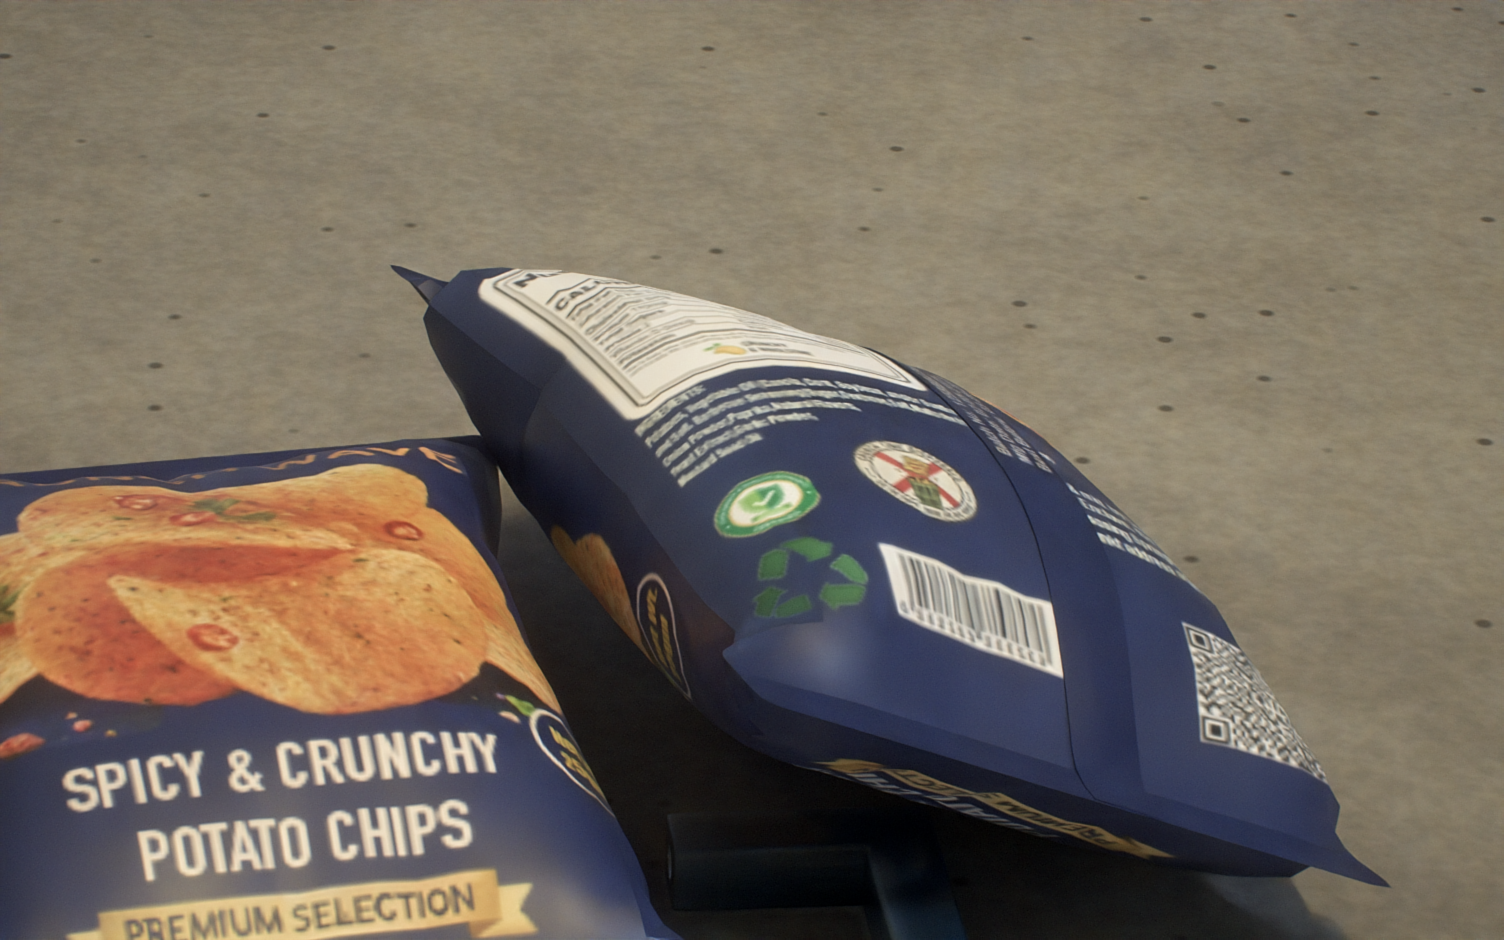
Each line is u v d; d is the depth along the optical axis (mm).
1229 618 652
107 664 532
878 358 601
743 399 571
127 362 712
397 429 695
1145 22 864
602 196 778
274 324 726
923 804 602
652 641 563
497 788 525
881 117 816
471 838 520
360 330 726
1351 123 823
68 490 573
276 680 531
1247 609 655
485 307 612
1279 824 561
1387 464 699
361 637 540
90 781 517
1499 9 879
